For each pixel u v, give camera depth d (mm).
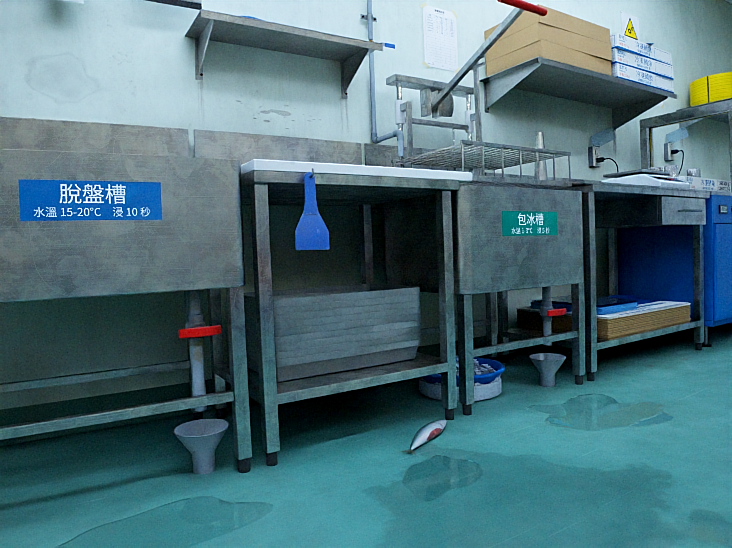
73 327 1721
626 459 1368
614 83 2729
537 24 2346
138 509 1190
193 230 1293
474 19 2634
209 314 1844
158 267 1251
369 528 1085
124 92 1789
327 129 2208
